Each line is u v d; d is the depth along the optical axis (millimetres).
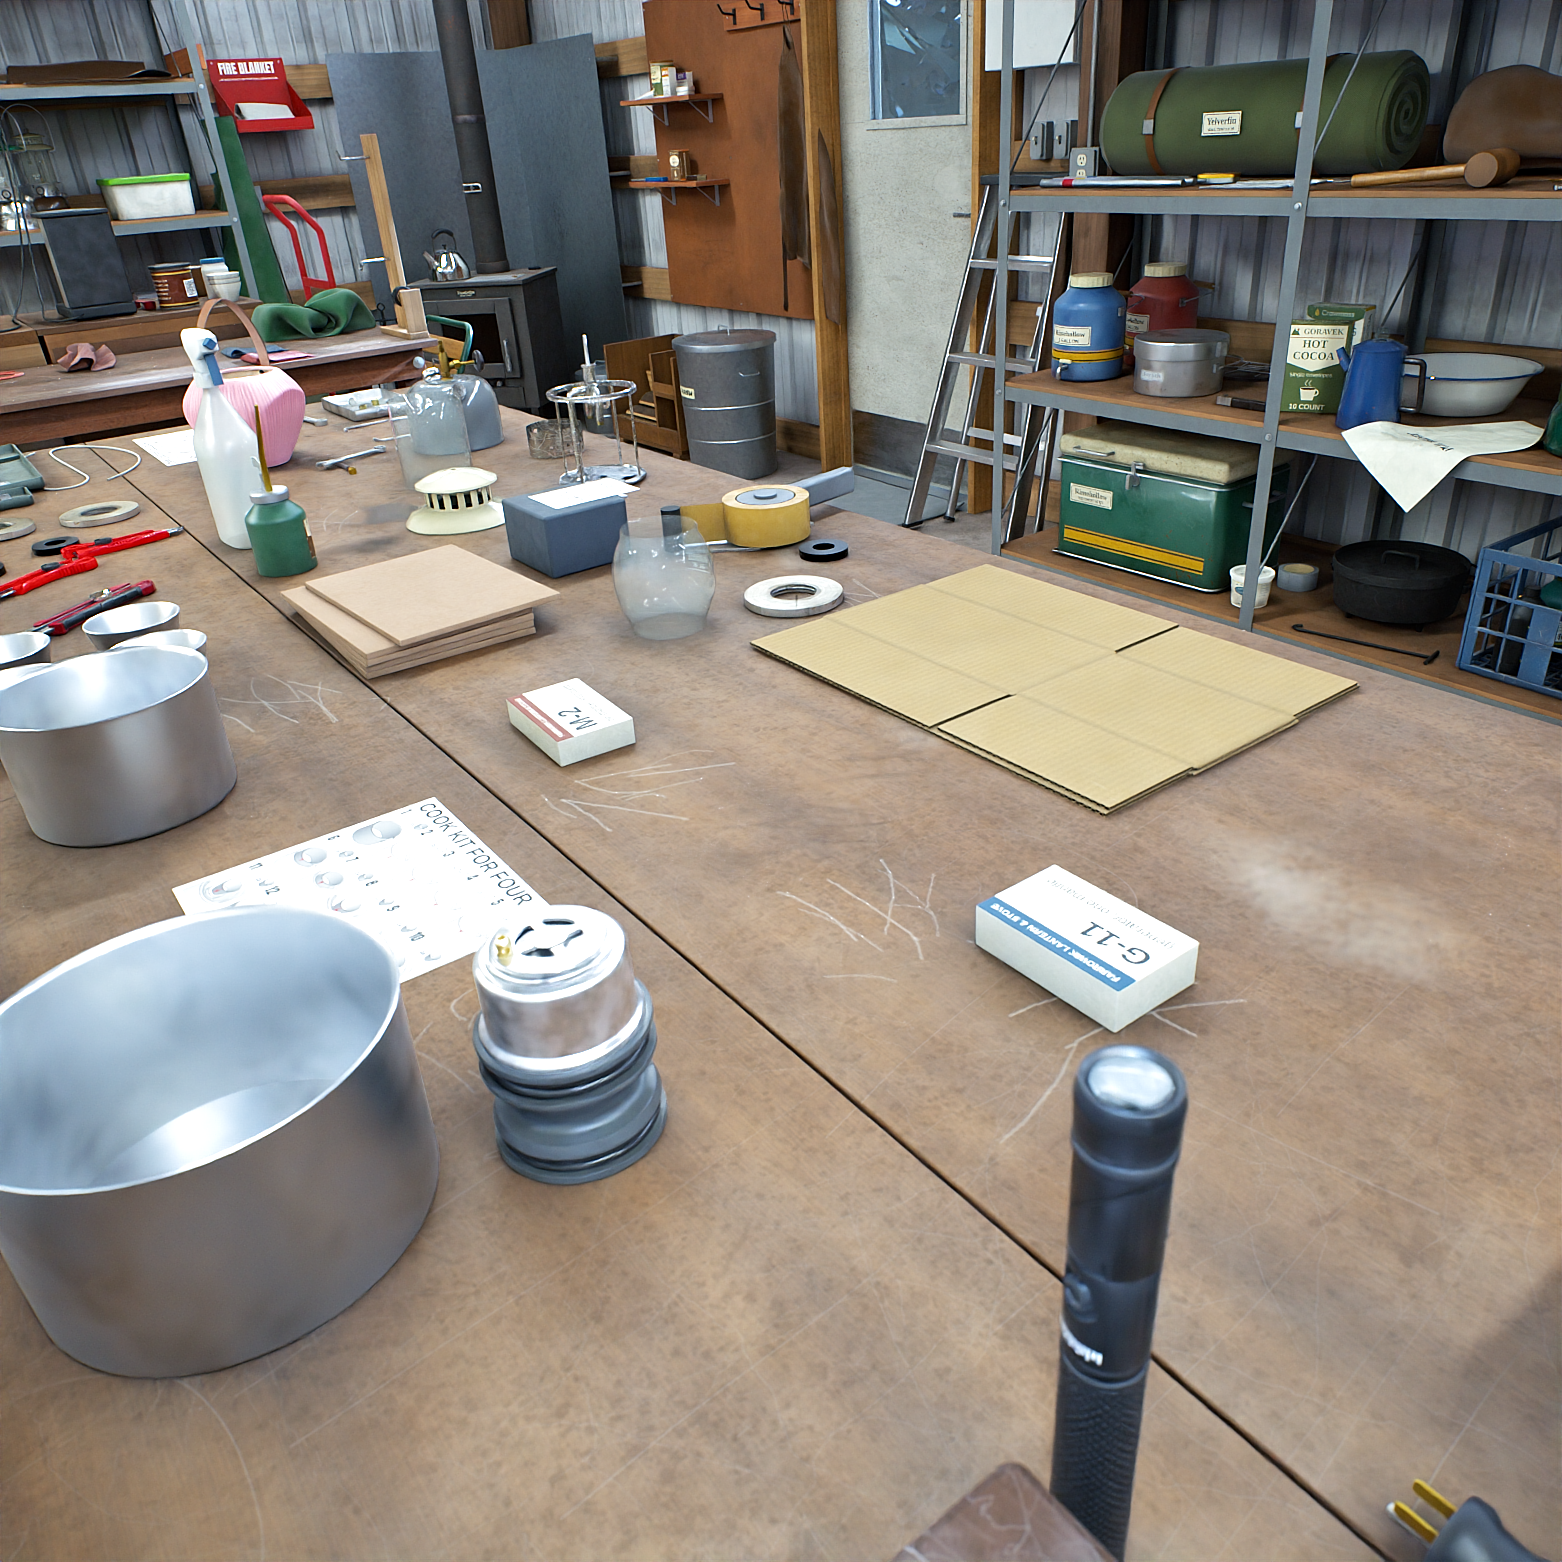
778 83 4614
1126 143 3301
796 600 1304
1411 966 720
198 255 5774
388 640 1220
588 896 839
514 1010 567
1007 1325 524
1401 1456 464
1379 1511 447
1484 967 716
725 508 1495
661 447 5588
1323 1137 607
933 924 786
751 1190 599
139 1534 467
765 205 5051
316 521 1735
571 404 1731
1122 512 3441
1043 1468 469
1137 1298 327
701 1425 492
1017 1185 592
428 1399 510
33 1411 516
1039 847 860
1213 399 3164
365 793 993
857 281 4803
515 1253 574
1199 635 1160
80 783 911
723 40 4923
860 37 4369
